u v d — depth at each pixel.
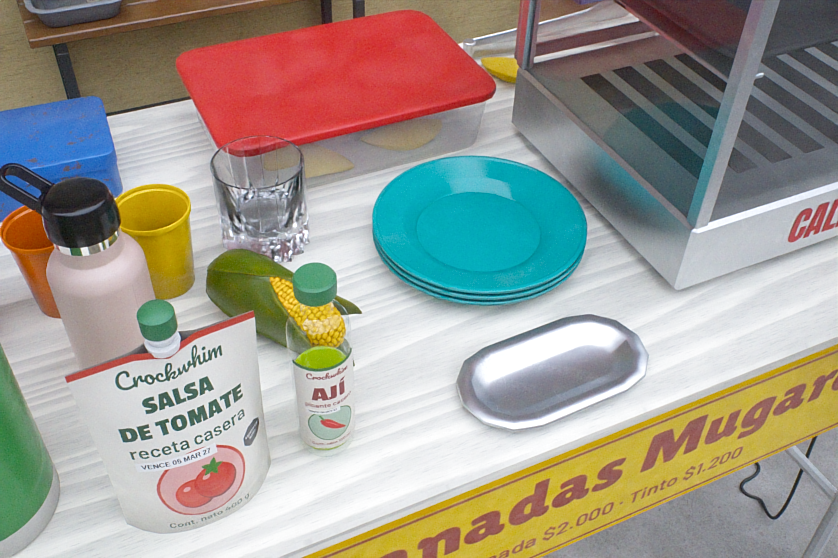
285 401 0.690
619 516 0.850
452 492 0.642
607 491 0.801
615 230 0.858
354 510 0.619
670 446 0.799
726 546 1.497
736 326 0.764
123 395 0.522
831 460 1.634
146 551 0.592
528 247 0.804
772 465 1.623
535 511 0.763
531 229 0.824
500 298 0.744
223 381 0.551
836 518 1.300
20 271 0.724
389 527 0.671
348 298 0.778
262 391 0.697
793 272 0.818
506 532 0.764
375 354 0.730
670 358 0.734
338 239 0.838
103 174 0.851
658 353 0.738
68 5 2.007
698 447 0.827
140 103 2.413
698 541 1.503
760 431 0.868
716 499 1.566
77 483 0.630
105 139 0.855
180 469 0.561
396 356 0.728
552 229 0.814
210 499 0.587
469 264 0.785
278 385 0.702
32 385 0.696
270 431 0.669
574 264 0.775
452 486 0.639
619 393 0.691
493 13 2.735
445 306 0.774
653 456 0.796
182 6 2.023
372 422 0.677
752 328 0.763
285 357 0.725
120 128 0.969
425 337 0.745
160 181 0.899
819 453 1.645
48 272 0.628
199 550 0.594
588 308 0.776
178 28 2.325
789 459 1.634
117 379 0.517
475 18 2.718
